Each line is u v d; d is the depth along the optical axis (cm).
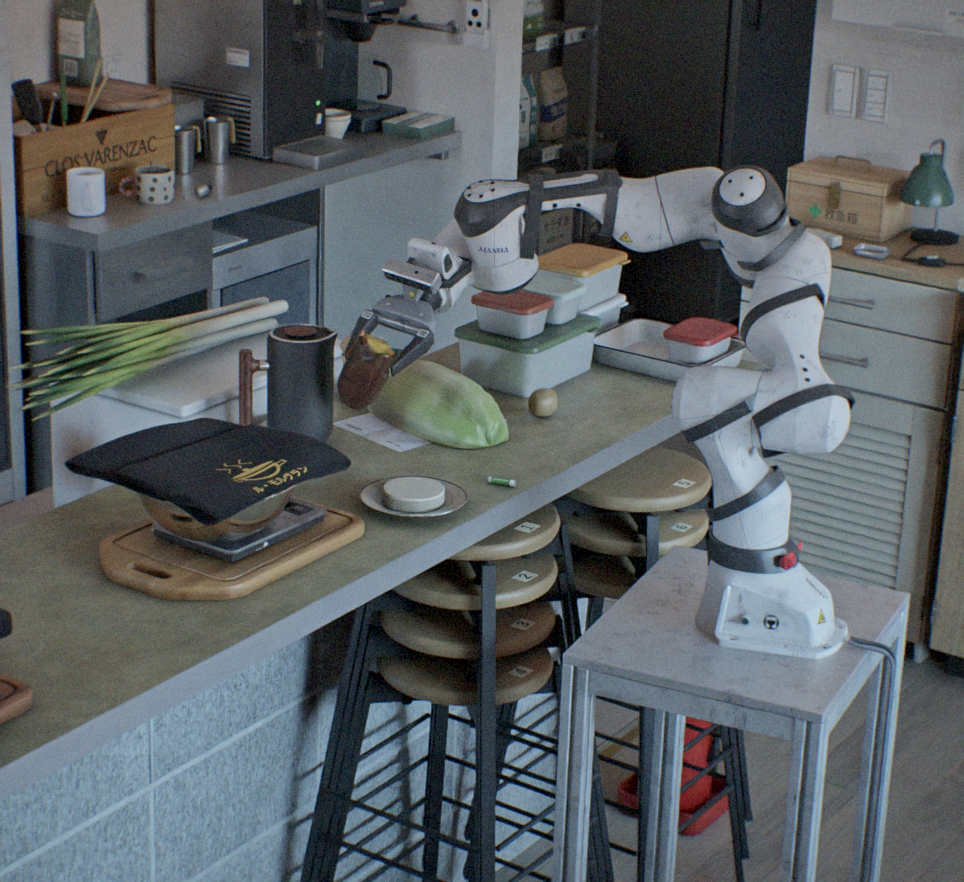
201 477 296.7
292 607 293.1
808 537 522.2
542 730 427.0
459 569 342.4
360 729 351.3
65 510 321.9
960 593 495.9
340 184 620.4
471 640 337.2
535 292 381.6
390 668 345.5
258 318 379.3
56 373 342.1
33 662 275.3
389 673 344.7
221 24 546.1
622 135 731.4
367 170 560.2
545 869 425.4
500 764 396.7
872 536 512.1
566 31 665.2
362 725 351.1
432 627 341.2
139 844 329.0
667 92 717.6
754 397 315.7
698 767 414.4
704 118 712.5
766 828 442.8
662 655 320.4
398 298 344.1
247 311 376.9
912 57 514.7
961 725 487.4
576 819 327.4
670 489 376.8
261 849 355.9
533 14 653.9
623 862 428.7
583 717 321.7
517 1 582.3
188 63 555.5
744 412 315.6
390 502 324.4
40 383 343.1
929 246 508.3
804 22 734.2
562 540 347.2
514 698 341.3
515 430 360.0
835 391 314.9
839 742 478.0
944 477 502.3
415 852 396.9
